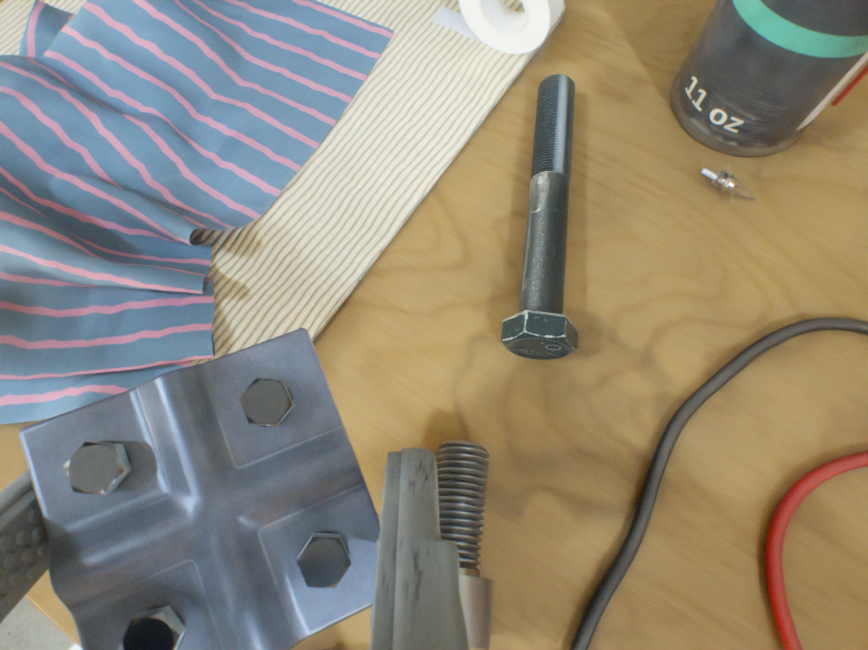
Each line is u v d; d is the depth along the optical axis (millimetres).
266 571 116
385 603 85
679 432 213
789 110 232
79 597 109
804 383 223
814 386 223
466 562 183
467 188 260
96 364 218
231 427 122
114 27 263
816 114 241
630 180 259
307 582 114
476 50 285
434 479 119
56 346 221
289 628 115
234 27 287
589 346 231
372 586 120
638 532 201
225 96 275
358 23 293
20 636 1007
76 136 242
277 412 119
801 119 239
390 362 232
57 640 1002
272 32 292
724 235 248
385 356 233
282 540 119
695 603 197
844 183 255
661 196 256
